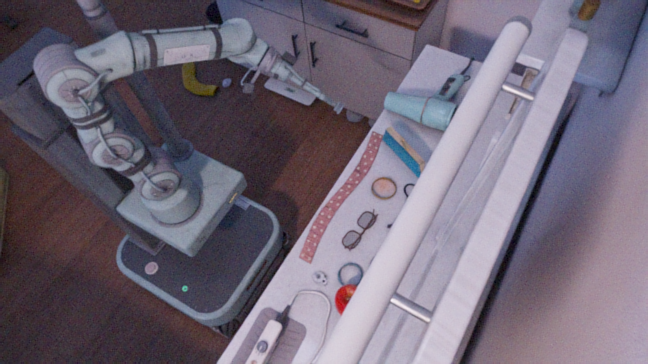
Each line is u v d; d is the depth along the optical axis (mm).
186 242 1332
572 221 658
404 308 328
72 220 2109
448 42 1988
